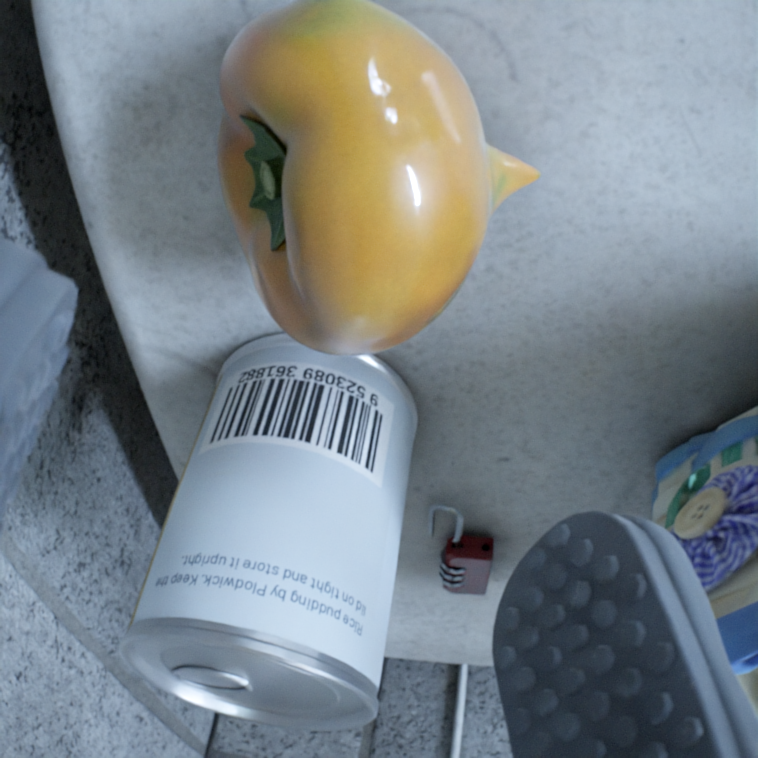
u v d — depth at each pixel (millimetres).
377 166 108
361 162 108
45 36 157
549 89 155
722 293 189
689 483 205
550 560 72
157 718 461
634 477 258
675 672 50
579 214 179
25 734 280
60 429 332
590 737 55
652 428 236
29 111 267
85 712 350
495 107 161
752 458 183
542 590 71
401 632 394
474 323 214
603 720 55
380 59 108
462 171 115
